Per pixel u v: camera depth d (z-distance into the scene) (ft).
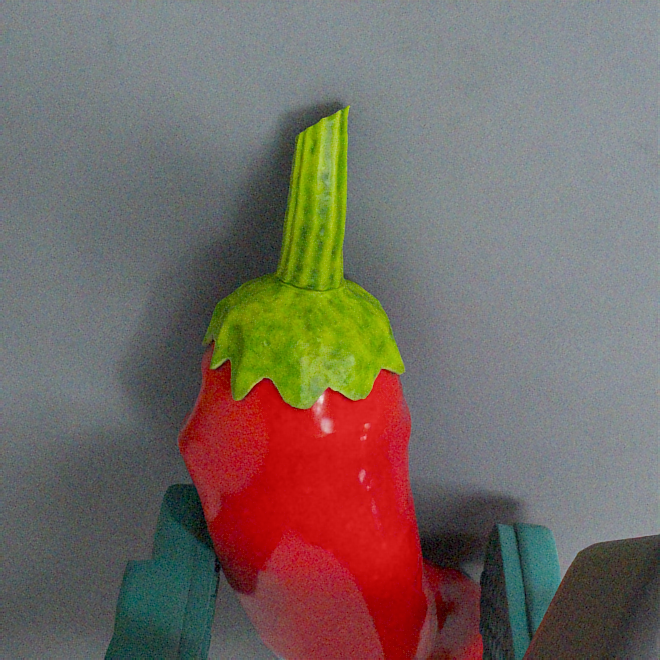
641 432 0.927
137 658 0.787
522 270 0.861
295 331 0.799
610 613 0.408
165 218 0.875
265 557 0.847
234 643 1.123
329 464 0.815
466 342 0.901
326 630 0.879
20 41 0.812
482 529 1.004
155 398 0.970
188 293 0.909
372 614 0.866
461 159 0.819
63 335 0.947
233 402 0.815
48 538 1.077
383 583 0.857
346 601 0.861
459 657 0.955
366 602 0.860
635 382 0.902
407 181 0.833
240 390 0.805
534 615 0.852
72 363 0.961
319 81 0.800
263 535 0.837
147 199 0.868
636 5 0.745
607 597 0.417
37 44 0.811
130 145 0.845
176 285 0.906
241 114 0.821
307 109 0.813
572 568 0.459
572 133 0.798
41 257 0.908
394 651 0.889
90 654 1.159
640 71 0.768
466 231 0.849
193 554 0.872
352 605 0.862
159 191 0.863
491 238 0.849
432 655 0.930
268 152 0.834
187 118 0.828
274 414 0.805
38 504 1.054
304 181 0.791
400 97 0.799
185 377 0.954
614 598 0.412
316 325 0.802
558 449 0.947
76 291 0.921
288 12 0.776
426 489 0.987
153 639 0.802
